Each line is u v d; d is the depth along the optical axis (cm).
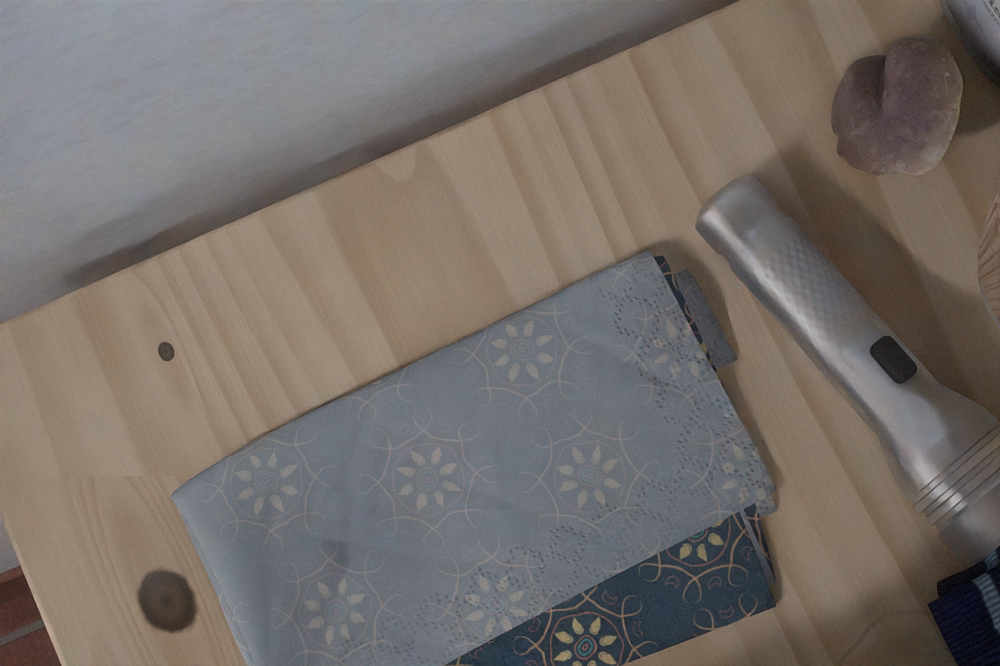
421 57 84.5
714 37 87.9
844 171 87.1
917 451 81.5
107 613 84.7
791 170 87.1
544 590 84.0
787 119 87.4
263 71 77.9
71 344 86.3
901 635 84.2
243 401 85.9
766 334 86.1
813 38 87.9
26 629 172.4
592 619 83.8
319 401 85.9
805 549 84.8
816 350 83.4
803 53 87.8
